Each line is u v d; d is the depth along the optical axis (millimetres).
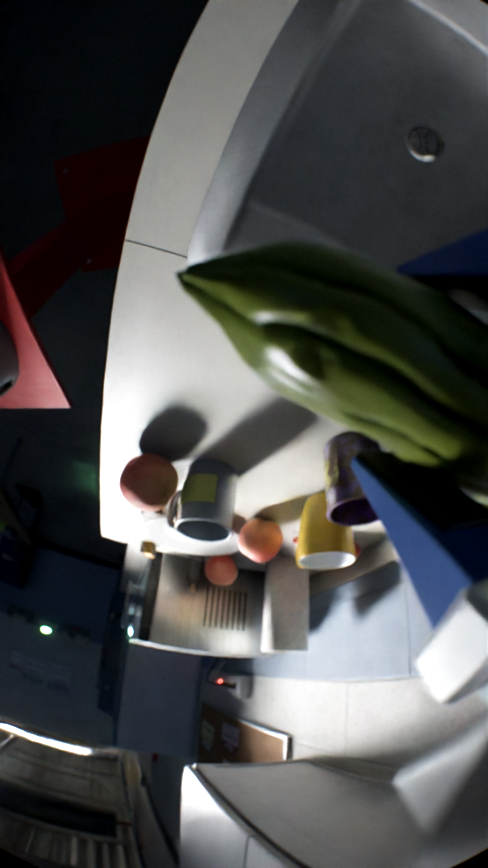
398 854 99
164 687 1431
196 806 350
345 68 211
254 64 129
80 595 3830
